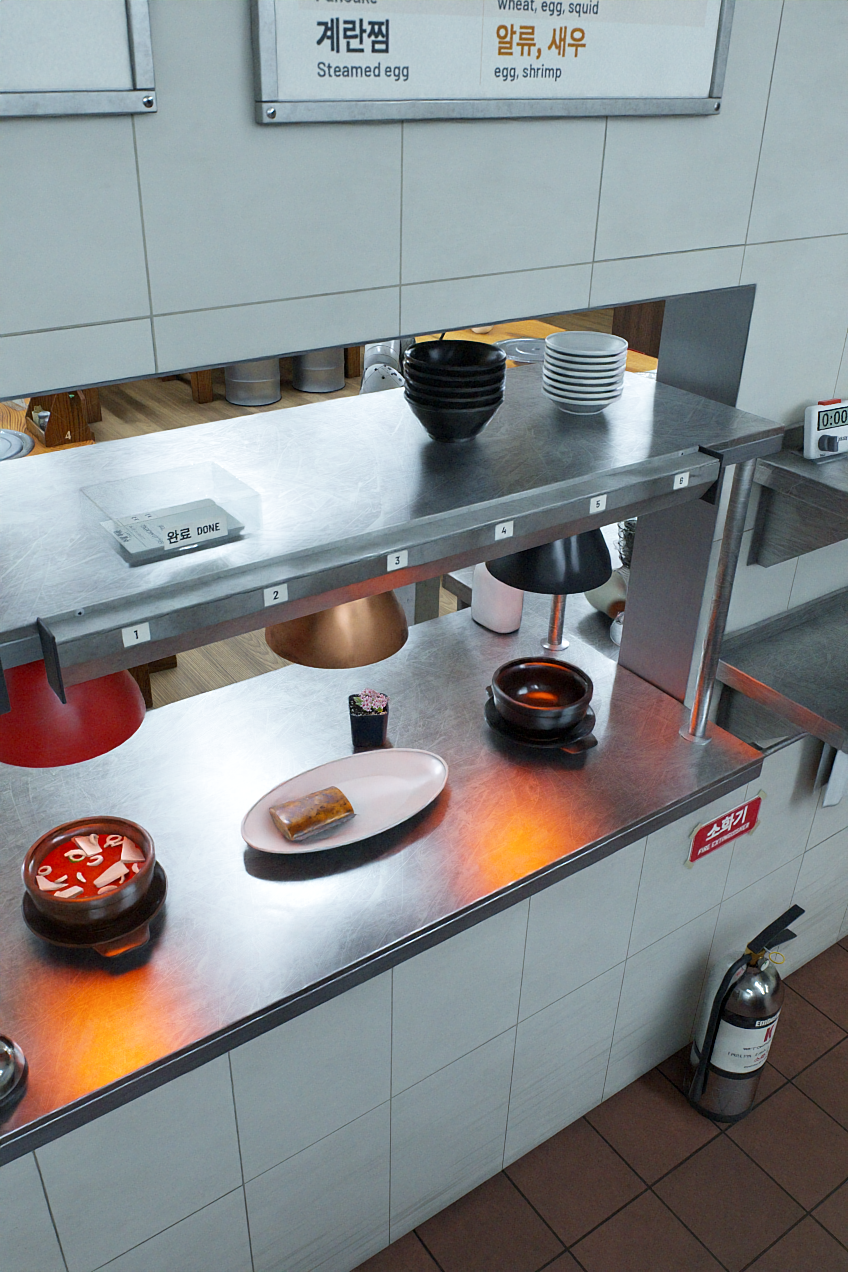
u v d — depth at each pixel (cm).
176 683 333.1
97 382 86.5
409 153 94.0
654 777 142.8
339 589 93.3
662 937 188.9
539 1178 190.2
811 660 157.9
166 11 77.4
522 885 125.9
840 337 143.6
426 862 127.2
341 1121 153.9
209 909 119.6
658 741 150.2
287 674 163.8
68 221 79.8
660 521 152.8
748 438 124.4
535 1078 183.7
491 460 114.4
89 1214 130.1
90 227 80.9
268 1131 144.5
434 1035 158.6
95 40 74.7
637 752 147.8
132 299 85.2
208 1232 146.5
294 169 88.5
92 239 81.4
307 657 116.5
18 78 72.9
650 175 111.5
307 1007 111.8
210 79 81.4
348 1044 146.6
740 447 124.3
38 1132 96.5
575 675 152.2
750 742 172.7
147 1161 132.2
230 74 82.1
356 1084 152.0
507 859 128.0
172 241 85.1
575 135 103.7
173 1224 141.0
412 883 124.0
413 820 134.0
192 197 84.5
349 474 109.9
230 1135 139.9
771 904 211.0
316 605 93.9
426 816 134.7
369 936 116.5
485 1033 167.1
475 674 165.0
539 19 94.8
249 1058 135.3
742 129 116.4
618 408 131.7
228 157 84.8
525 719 144.6
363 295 97.5
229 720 152.5
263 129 85.5
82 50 74.5
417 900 121.6
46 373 83.7
